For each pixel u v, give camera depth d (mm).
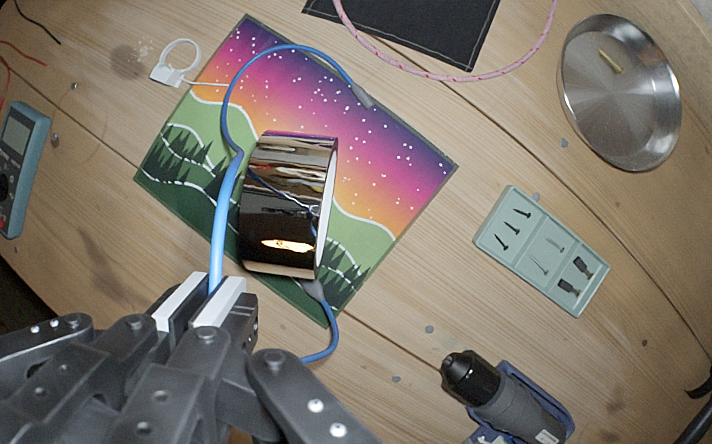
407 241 350
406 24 299
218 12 293
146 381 64
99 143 322
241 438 406
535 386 356
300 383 81
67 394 54
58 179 329
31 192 331
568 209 342
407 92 317
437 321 369
